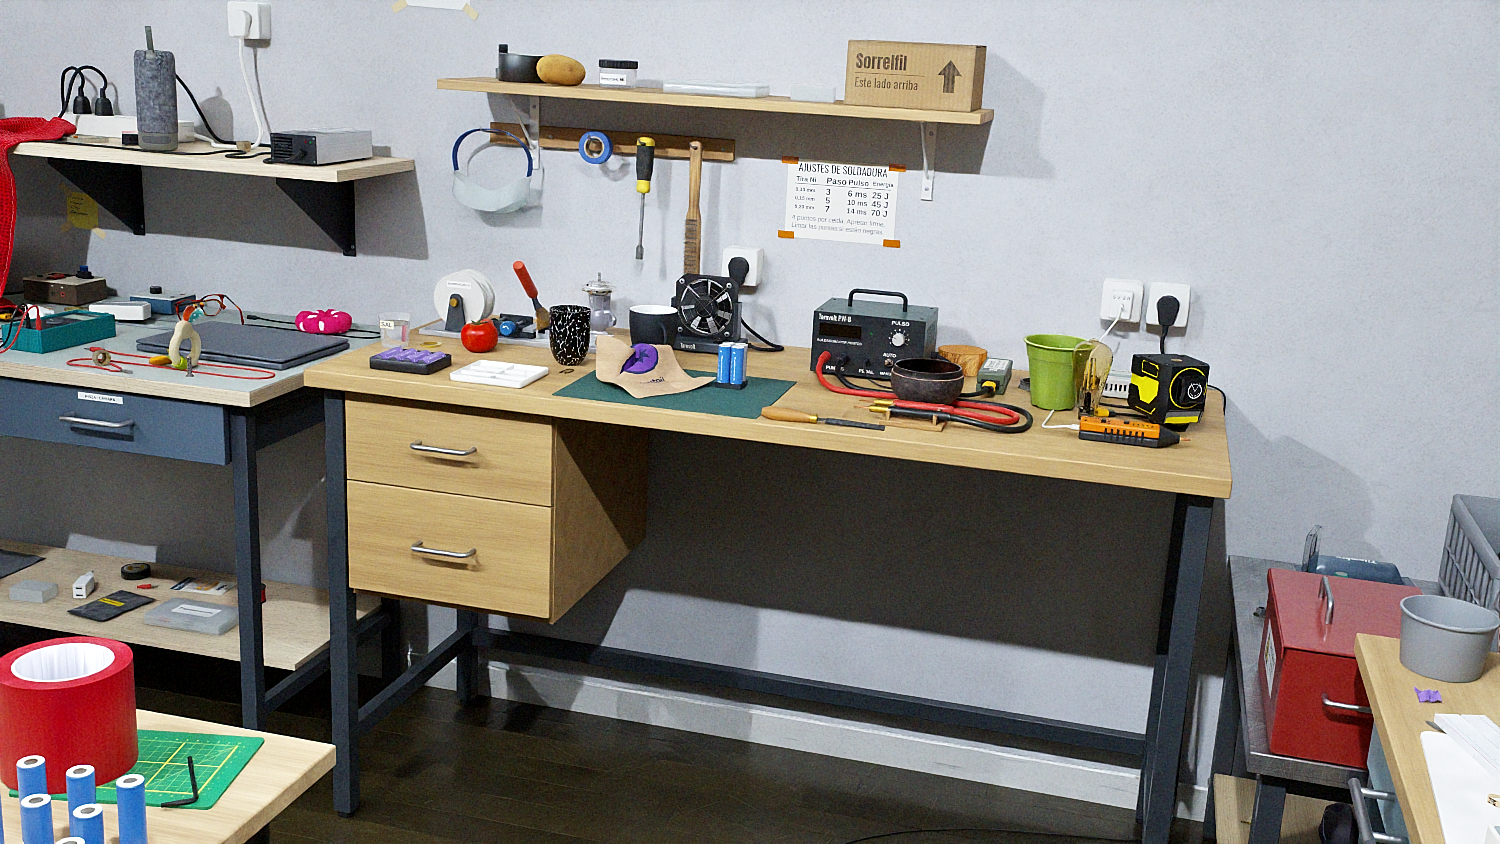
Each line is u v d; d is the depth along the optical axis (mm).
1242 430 2709
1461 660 1705
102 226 3253
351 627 2669
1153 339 2712
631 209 2920
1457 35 2467
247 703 2745
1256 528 2745
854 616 3000
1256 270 2637
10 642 3426
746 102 2605
